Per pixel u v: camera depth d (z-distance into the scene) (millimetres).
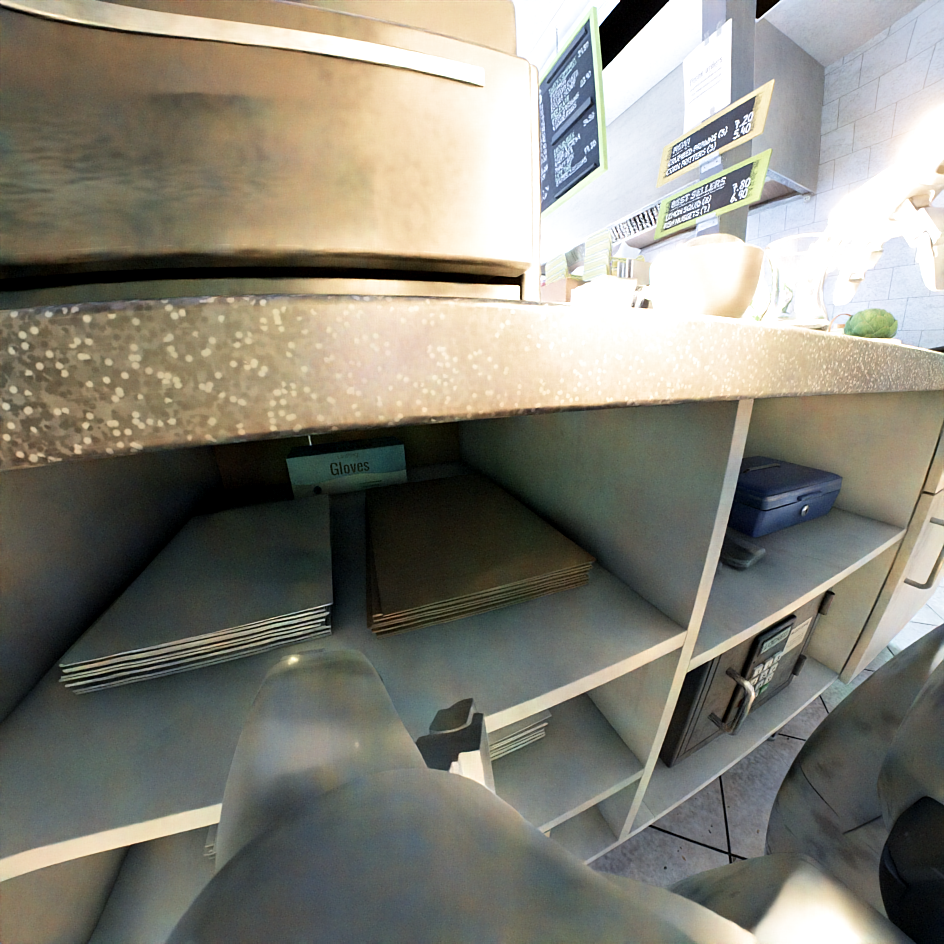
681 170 1165
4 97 63
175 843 267
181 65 73
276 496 631
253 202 90
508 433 555
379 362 94
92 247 79
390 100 94
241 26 74
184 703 215
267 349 83
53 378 68
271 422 88
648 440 286
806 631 518
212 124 81
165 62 72
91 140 72
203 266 99
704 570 250
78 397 71
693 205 1157
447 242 113
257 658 257
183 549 368
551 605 312
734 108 933
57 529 268
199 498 560
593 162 1725
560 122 1861
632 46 1724
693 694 419
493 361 105
